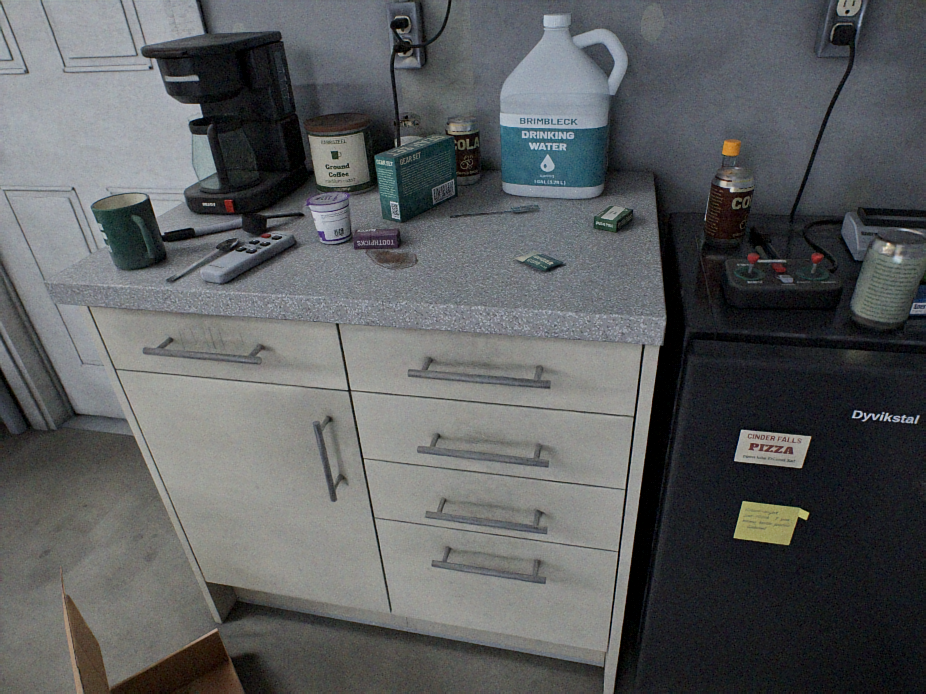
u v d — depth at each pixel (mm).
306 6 1215
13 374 1990
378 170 1037
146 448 1161
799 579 945
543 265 872
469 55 1196
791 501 871
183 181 1576
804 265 899
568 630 1168
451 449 938
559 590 1112
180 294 891
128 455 1979
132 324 999
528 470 975
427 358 897
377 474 1058
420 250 957
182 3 1250
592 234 974
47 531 1721
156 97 1470
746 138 1165
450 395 930
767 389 786
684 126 1178
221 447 1111
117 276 937
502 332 803
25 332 1971
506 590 1146
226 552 1285
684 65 1124
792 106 1120
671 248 1118
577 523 1013
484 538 1083
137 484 1862
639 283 822
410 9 1139
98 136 1562
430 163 1078
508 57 1183
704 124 1168
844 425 789
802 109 1119
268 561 1268
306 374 972
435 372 863
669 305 1077
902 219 1003
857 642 989
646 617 1081
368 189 1223
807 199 1198
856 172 1154
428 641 1380
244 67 1094
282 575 1284
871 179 1155
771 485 864
